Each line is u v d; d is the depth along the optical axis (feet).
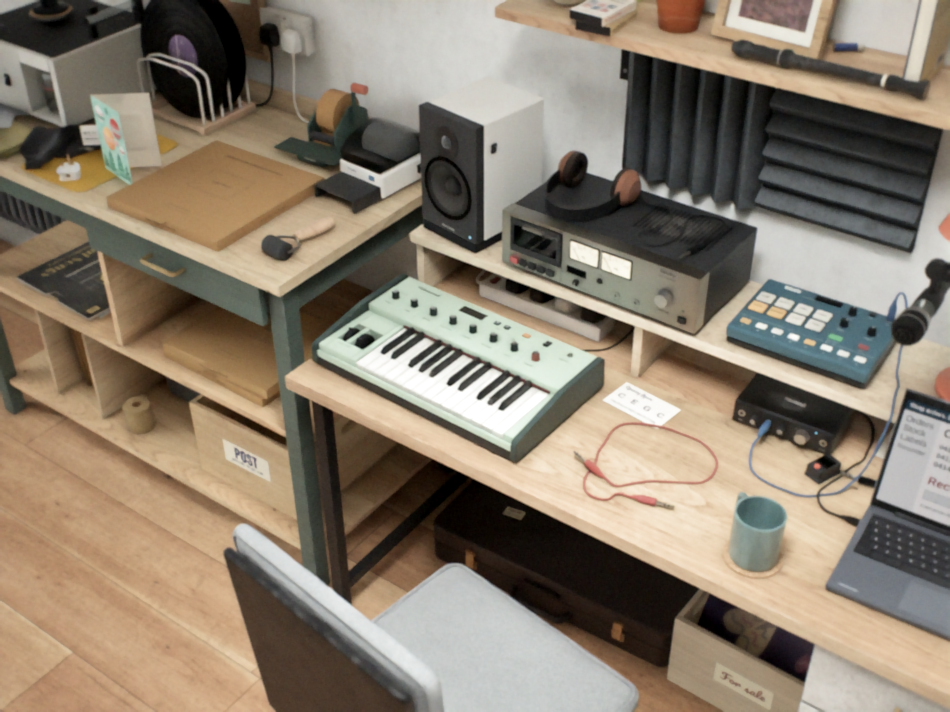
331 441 8.047
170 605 9.299
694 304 6.944
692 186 7.649
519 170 7.845
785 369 6.828
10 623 9.175
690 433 7.120
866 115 6.770
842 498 6.646
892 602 5.961
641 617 8.658
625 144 7.844
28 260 10.546
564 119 8.172
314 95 9.565
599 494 6.702
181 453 10.161
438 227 8.068
